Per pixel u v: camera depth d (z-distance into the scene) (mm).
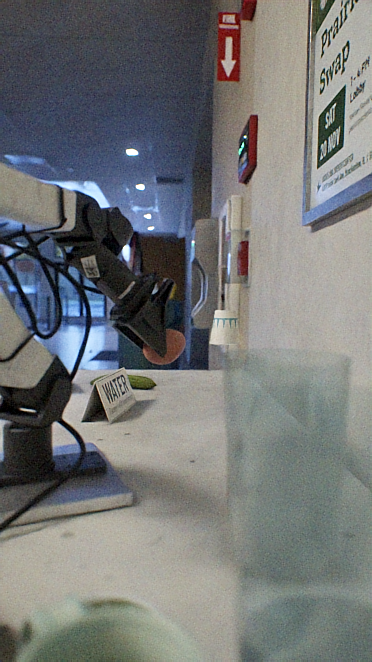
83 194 670
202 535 517
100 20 4029
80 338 11211
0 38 4333
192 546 494
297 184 1181
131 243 5327
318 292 1008
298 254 1166
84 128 6636
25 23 4088
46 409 609
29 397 620
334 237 914
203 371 1660
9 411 645
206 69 4184
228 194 2551
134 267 5325
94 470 643
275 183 1426
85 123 6443
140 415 1035
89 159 8141
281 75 1362
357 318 799
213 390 1323
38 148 7566
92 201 690
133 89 5364
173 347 782
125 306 738
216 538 511
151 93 5464
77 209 660
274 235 1432
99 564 458
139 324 746
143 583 429
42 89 5395
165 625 225
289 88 1269
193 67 4833
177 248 8976
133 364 4036
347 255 847
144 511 573
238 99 2212
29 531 521
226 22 2167
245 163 1789
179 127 6548
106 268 731
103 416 1022
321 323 986
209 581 433
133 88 5339
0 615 384
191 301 6699
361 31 766
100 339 11022
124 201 11707
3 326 562
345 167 830
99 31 4197
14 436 608
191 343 6745
